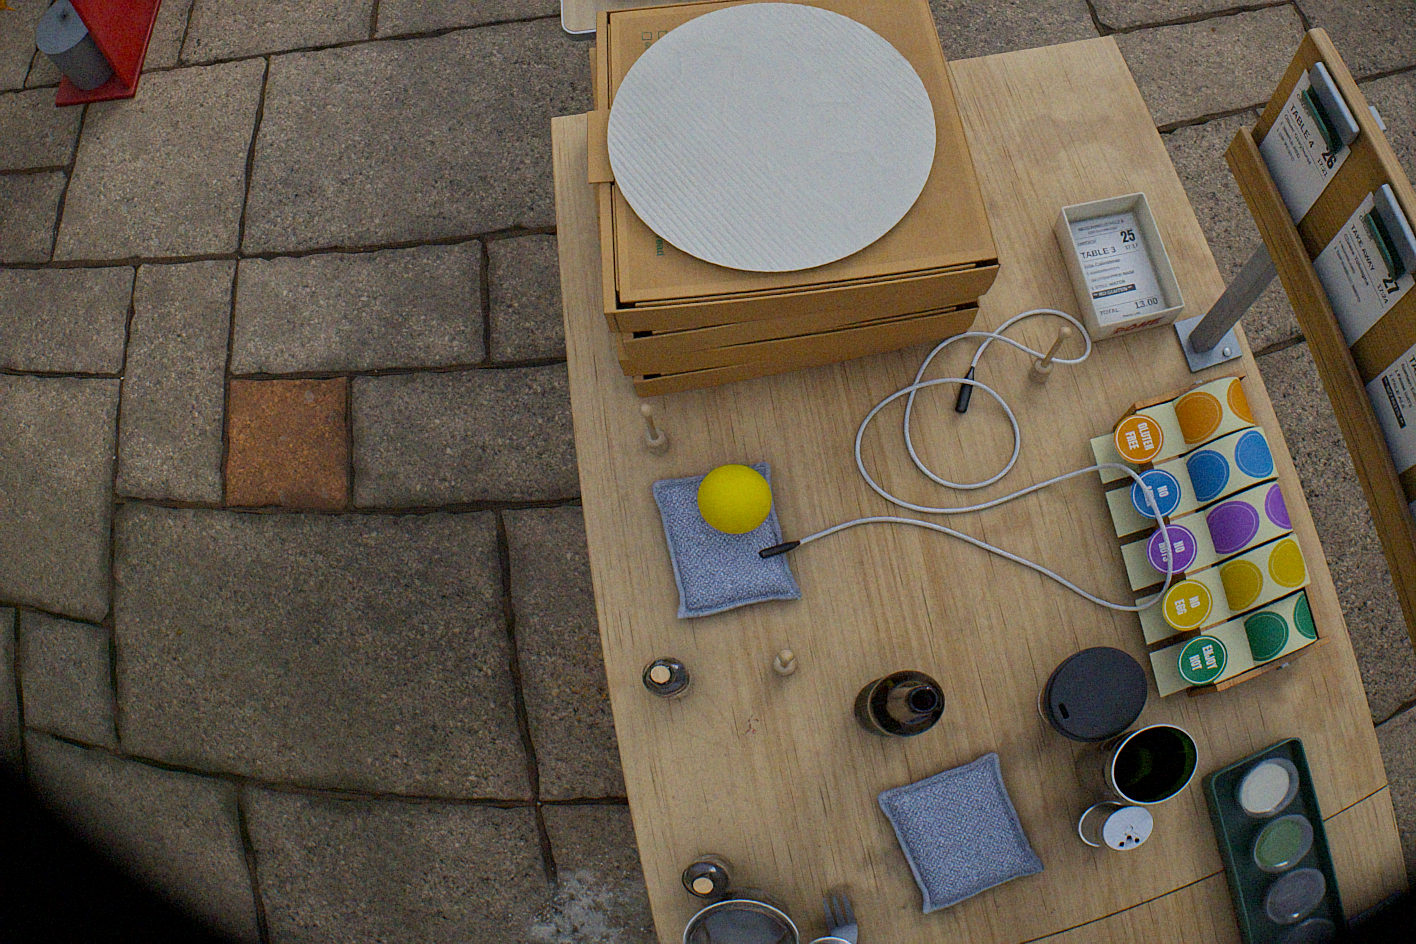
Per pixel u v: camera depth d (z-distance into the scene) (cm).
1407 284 56.3
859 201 84.7
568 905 107.1
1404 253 55.9
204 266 192.2
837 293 80.8
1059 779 63.7
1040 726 67.7
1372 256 60.6
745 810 63.1
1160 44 236.1
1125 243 101.1
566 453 169.7
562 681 138.7
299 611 142.2
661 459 87.3
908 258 81.9
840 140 89.0
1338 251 65.0
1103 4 245.3
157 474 157.1
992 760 64.9
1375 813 54.1
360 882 104.3
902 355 94.7
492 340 185.2
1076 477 84.8
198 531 150.1
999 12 243.5
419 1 246.9
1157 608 72.8
